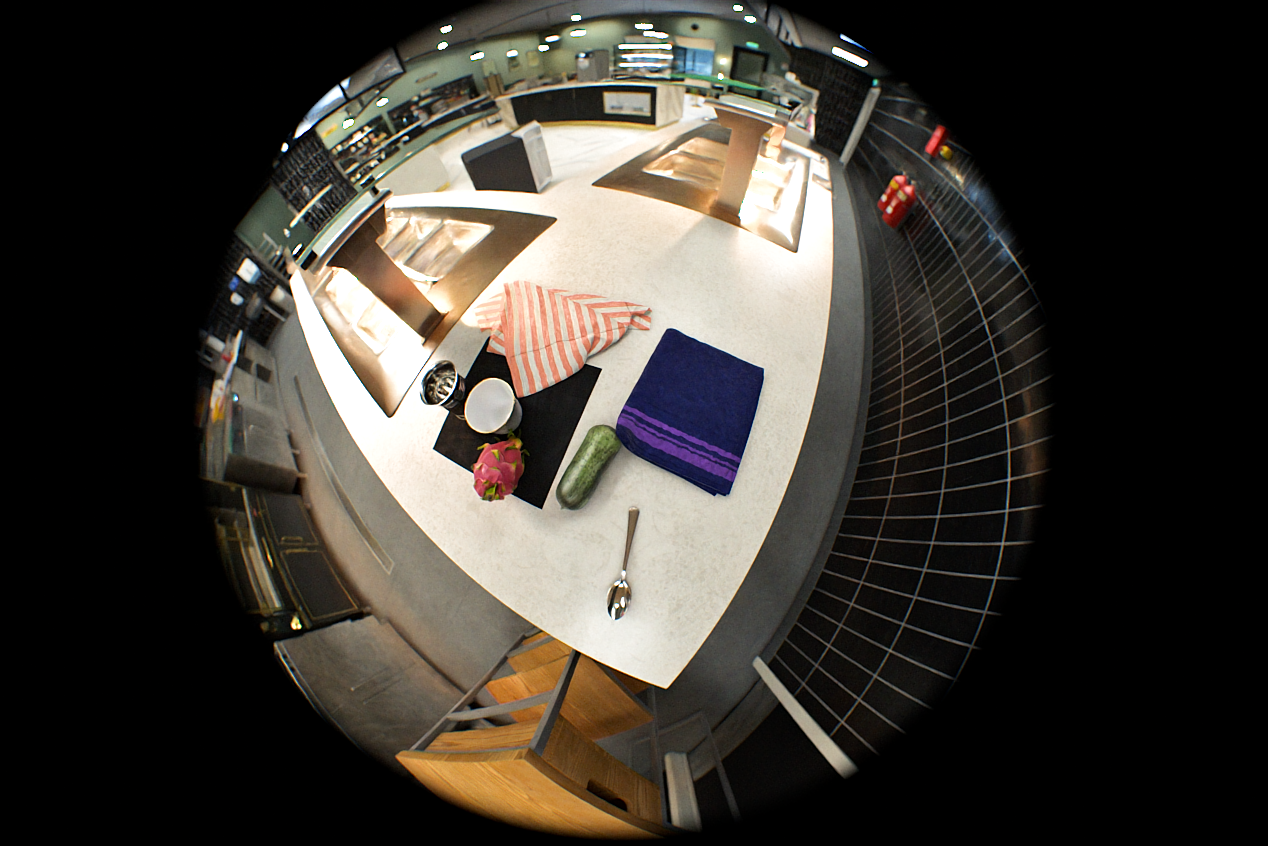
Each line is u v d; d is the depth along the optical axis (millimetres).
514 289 520
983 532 253
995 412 326
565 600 352
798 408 435
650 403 432
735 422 416
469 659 948
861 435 1199
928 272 796
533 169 1921
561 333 486
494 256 588
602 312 505
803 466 1251
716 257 558
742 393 431
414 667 759
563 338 485
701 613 336
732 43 2438
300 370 1703
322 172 1415
